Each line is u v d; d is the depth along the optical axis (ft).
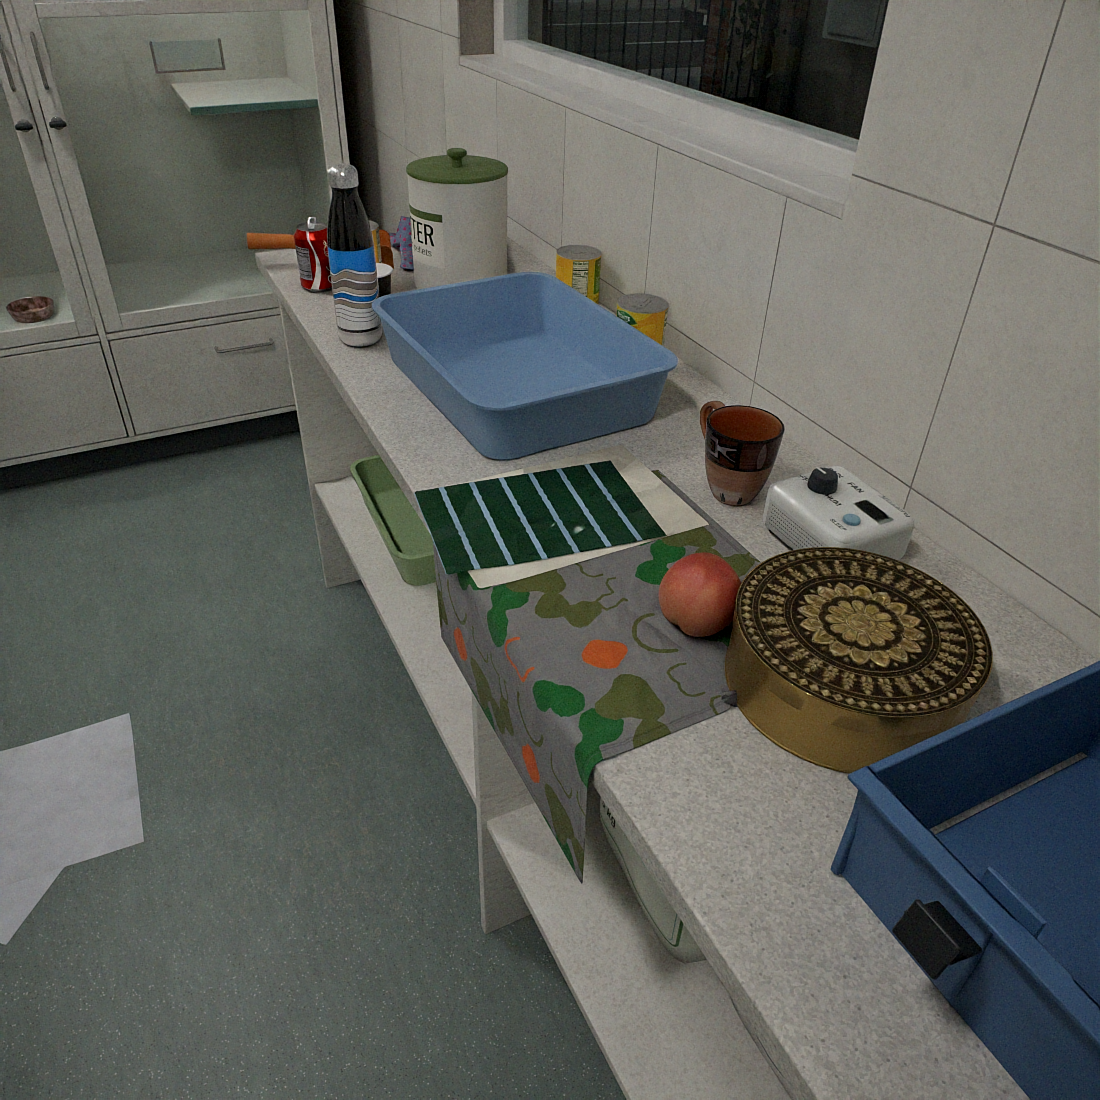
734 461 3.242
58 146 6.966
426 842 5.422
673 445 3.797
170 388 8.447
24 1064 4.323
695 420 3.984
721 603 2.667
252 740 6.033
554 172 5.233
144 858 5.275
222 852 5.325
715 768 2.392
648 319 4.144
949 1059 1.795
